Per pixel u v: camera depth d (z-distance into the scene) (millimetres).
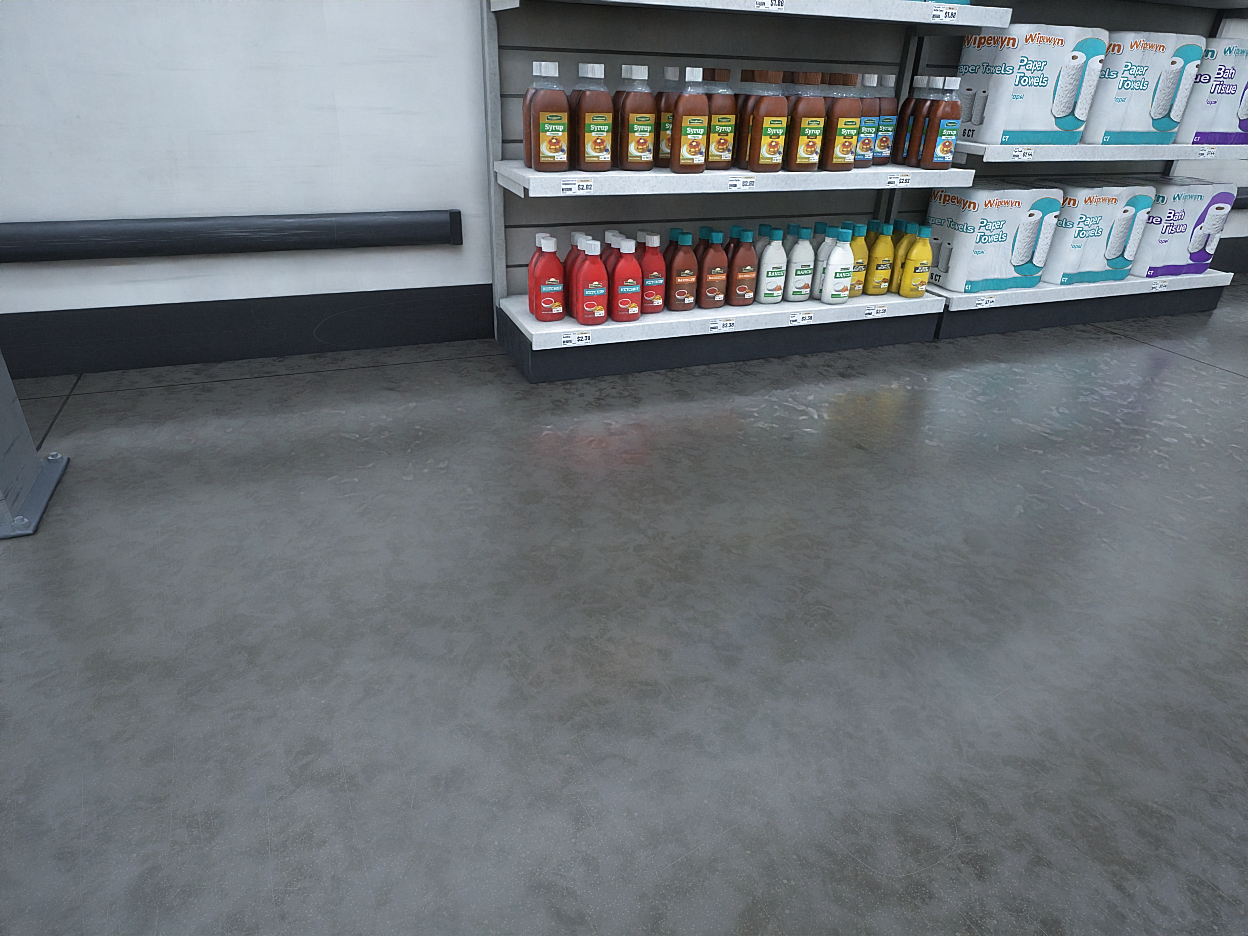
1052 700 959
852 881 735
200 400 1684
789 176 1822
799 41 2036
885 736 897
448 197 1924
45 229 1633
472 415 1662
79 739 854
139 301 1777
